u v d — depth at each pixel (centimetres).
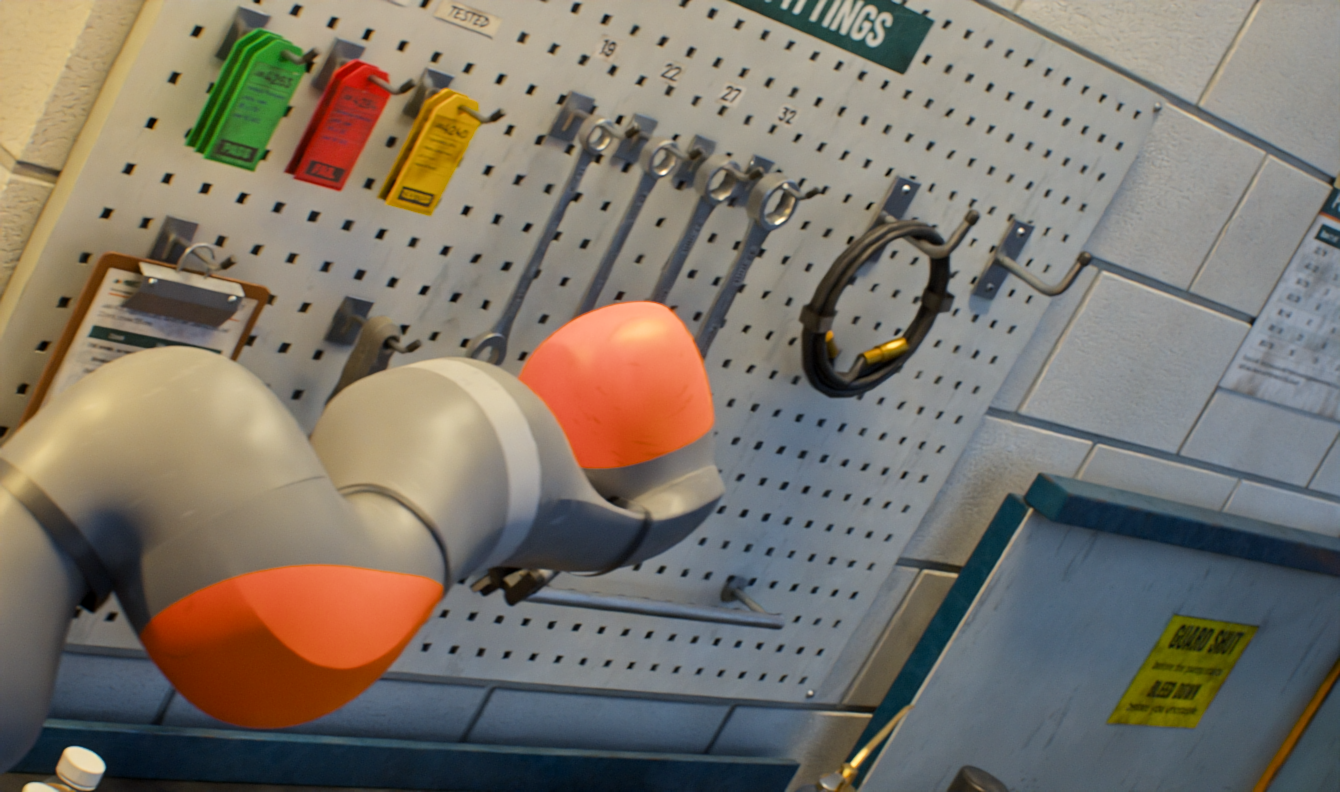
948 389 275.4
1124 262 289.8
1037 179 265.4
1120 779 344.7
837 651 289.2
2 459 137.2
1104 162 272.0
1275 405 334.2
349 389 156.4
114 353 190.6
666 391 170.6
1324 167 309.3
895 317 261.7
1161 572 319.1
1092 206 275.0
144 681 220.7
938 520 293.1
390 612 143.1
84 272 189.4
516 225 217.8
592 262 226.7
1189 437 323.1
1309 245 316.9
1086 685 322.1
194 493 136.9
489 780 254.7
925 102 245.9
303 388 211.3
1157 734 344.8
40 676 134.8
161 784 221.6
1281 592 347.2
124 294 188.2
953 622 293.2
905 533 285.3
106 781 216.8
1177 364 310.6
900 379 268.3
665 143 218.3
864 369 255.3
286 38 190.3
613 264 221.8
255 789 230.1
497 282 220.0
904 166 249.1
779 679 284.3
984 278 267.9
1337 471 358.3
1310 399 339.9
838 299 243.3
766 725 292.2
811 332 244.3
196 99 187.8
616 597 244.8
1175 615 328.3
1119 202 282.5
